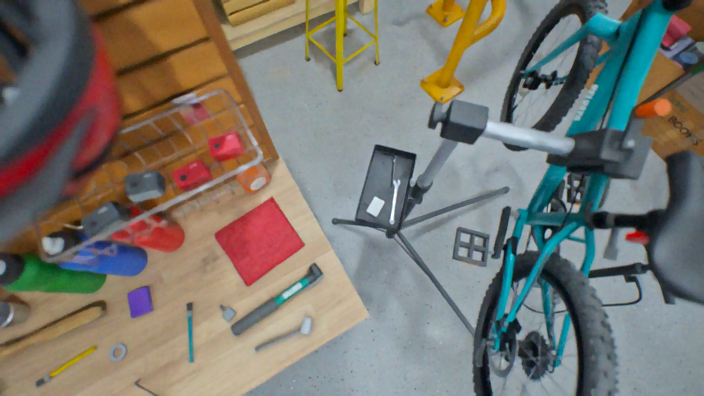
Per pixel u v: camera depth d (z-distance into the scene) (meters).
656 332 1.548
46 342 0.678
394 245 1.675
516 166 1.853
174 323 0.696
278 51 2.121
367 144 1.885
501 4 1.755
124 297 0.713
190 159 0.647
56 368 0.661
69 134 0.180
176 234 0.722
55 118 0.173
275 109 1.959
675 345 1.529
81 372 0.659
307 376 1.453
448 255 1.662
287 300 0.718
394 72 2.078
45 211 0.164
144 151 0.562
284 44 2.143
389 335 1.521
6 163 0.158
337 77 1.917
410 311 1.561
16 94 0.167
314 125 1.924
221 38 0.449
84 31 0.200
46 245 0.517
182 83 0.483
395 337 1.518
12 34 0.278
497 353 0.727
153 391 0.650
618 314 1.574
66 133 0.182
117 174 0.576
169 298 0.714
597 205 0.609
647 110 0.460
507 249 0.811
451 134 0.633
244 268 0.722
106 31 0.368
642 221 0.480
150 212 0.448
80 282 0.655
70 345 0.677
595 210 0.610
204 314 0.704
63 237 0.544
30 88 0.169
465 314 1.561
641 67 0.573
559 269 0.635
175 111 0.522
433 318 1.551
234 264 0.730
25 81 0.170
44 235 0.613
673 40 1.737
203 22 0.418
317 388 1.437
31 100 0.165
